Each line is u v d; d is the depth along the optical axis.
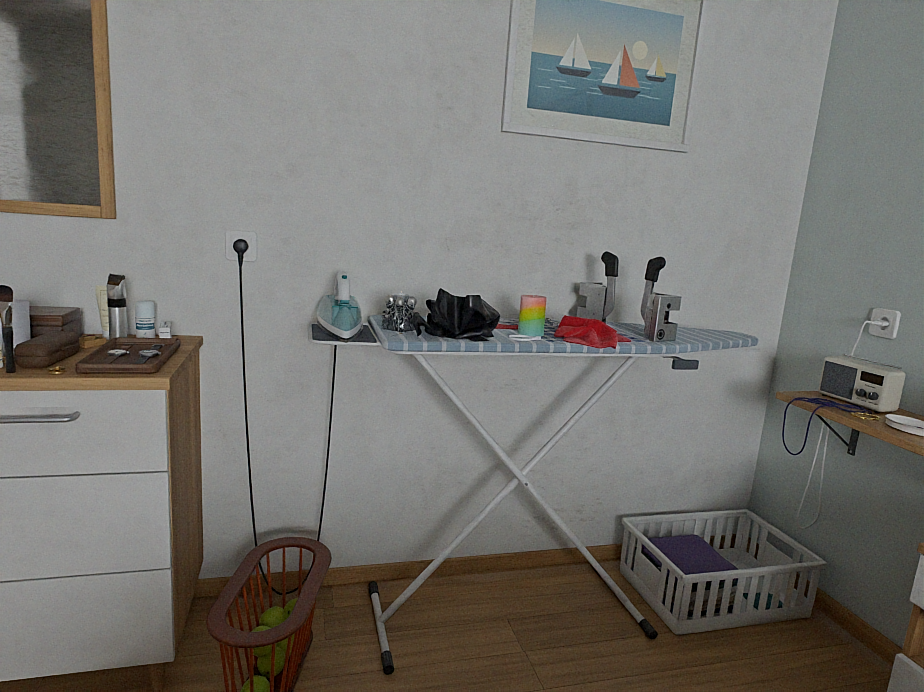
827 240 1.961
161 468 1.271
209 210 1.584
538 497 1.706
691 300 2.027
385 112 1.647
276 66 1.554
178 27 1.480
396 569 1.939
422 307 1.790
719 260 2.023
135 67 1.474
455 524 1.974
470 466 1.943
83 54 1.431
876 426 1.519
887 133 1.765
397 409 1.837
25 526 1.225
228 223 1.603
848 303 1.882
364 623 1.728
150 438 1.253
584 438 2.033
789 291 2.110
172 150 1.533
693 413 2.128
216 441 1.716
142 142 1.512
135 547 1.292
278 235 1.642
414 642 1.665
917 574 1.264
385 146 1.666
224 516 1.768
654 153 1.879
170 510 1.313
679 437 2.134
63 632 1.290
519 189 1.791
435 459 1.906
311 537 1.853
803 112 1.987
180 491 1.409
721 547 2.278
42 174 1.461
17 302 1.286
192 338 1.597
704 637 1.773
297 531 1.837
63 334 1.318
